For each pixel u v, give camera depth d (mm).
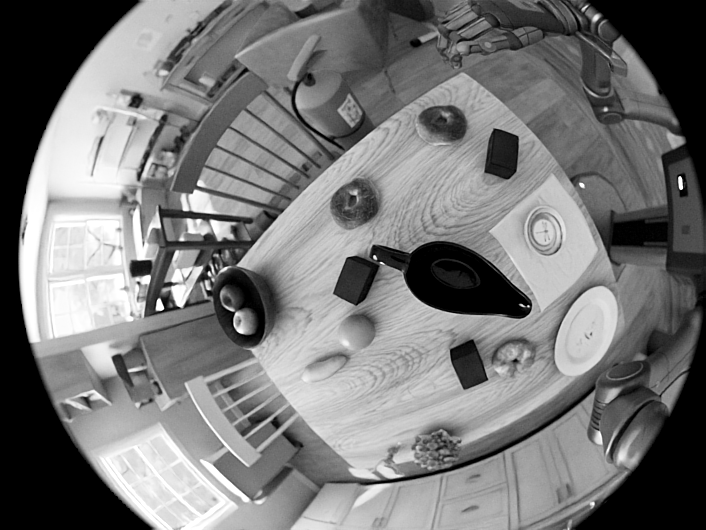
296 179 1210
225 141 1582
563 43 500
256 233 1465
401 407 425
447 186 374
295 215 477
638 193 538
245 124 1493
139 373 827
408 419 421
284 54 691
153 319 950
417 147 385
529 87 800
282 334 511
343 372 463
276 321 514
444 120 363
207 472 888
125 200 1452
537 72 741
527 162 317
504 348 335
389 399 433
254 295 523
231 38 1068
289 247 486
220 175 1599
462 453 1068
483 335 366
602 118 184
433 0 716
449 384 389
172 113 1373
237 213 1527
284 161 683
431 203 386
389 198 410
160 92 1030
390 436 438
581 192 609
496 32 764
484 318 365
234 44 1171
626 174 577
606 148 635
